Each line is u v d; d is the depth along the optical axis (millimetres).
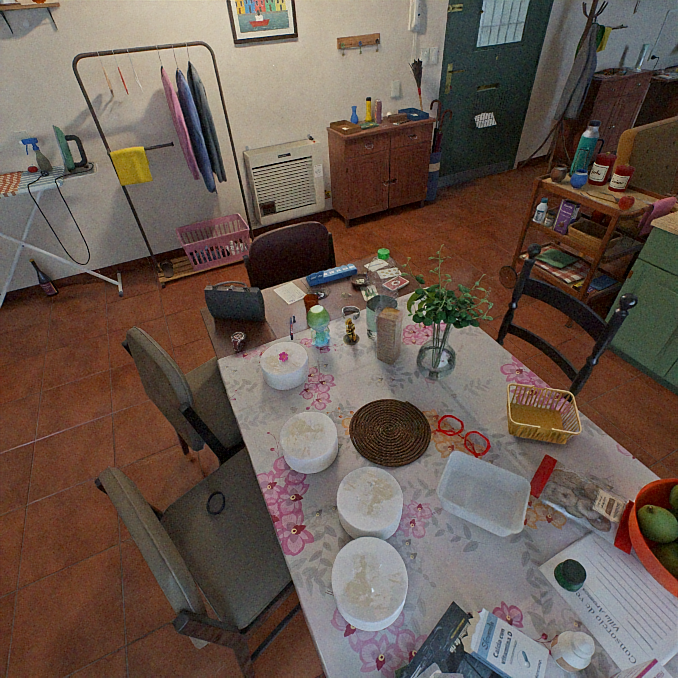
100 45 2429
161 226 3216
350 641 750
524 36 3633
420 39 3240
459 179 4287
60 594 1511
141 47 2313
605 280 2463
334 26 2917
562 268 2578
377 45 3088
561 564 800
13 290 3014
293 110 3135
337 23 2914
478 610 776
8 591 1528
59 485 1854
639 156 2533
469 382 1212
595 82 3956
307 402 1187
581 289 2305
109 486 918
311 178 3375
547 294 1399
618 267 2951
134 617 1442
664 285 1895
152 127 2793
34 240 2884
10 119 2448
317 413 1068
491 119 3943
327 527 910
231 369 1302
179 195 3136
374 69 3220
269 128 3135
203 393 1615
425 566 839
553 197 3917
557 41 3809
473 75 3639
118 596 1495
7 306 2988
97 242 3077
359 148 3216
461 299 1054
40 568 1584
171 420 1440
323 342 1365
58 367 2457
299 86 3051
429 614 775
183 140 2495
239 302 1420
